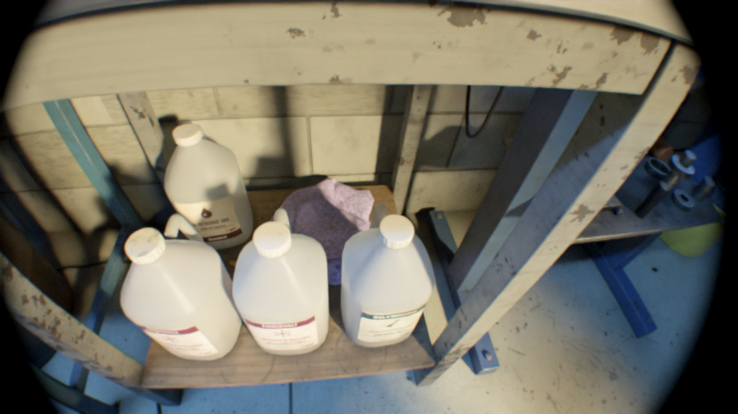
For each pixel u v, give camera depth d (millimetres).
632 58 162
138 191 886
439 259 990
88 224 956
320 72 153
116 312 811
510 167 597
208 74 146
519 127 562
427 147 897
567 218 269
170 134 764
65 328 368
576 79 170
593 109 226
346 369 585
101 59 132
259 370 573
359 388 737
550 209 282
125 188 871
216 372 564
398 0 132
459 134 876
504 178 620
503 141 700
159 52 135
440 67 158
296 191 852
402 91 758
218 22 130
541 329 853
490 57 156
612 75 170
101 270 891
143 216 961
